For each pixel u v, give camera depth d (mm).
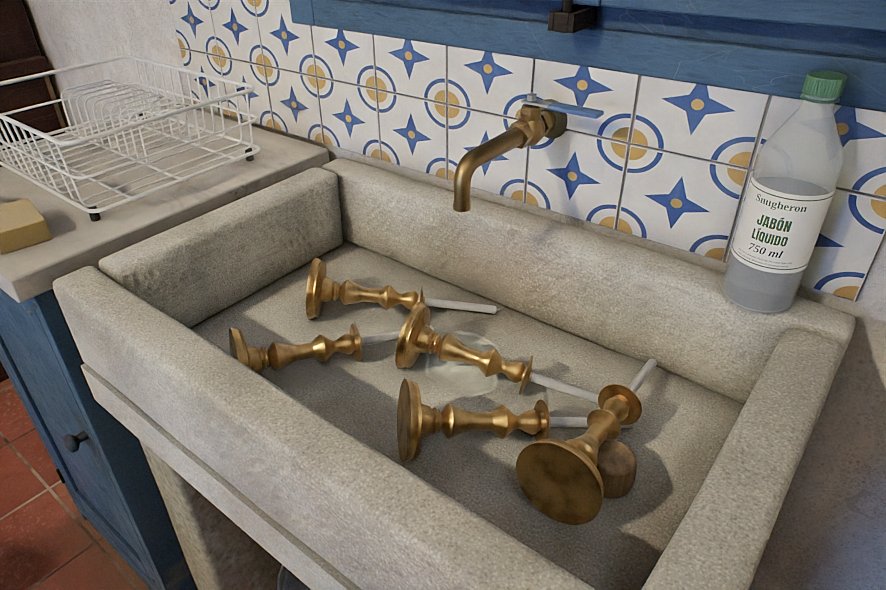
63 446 1258
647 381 788
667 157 735
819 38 597
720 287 713
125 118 1295
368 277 1013
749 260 645
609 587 562
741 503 472
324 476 507
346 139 1081
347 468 512
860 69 579
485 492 653
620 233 828
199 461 698
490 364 762
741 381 728
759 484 486
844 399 736
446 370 816
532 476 602
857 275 660
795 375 587
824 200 593
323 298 895
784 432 529
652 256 773
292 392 790
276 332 896
